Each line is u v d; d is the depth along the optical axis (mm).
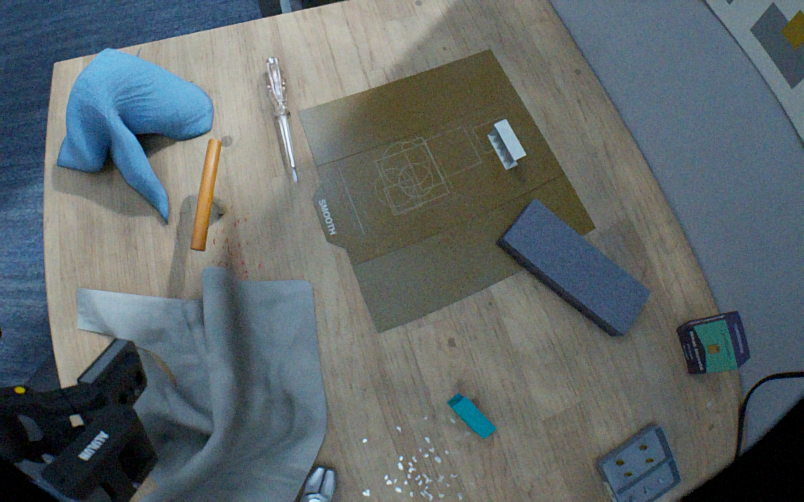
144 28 1565
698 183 364
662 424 245
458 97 487
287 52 520
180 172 421
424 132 460
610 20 472
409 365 315
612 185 420
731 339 238
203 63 506
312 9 562
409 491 233
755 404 207
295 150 444
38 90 1368
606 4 474
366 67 511
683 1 364
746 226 300
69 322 308
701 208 359
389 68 511
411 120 469
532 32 548
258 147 444
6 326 840
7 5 1607
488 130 462
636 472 208
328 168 432
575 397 285
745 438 170
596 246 379
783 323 225
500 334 331
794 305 219
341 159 439
